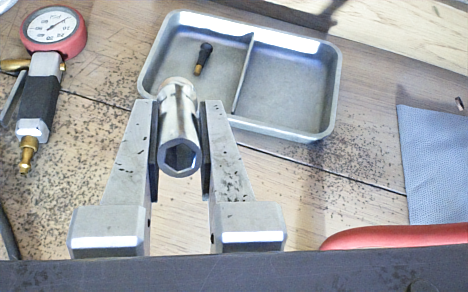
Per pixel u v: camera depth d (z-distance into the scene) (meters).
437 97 0.479
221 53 0.482
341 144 0.434
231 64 0.475
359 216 0.394
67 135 0.411
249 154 0.418
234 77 0.466
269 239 0.092
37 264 0.078
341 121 0.449
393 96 0.473
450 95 0.483
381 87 0.478
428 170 0.424
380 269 0.083
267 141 0.428
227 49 0.486
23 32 0.438
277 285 0.078
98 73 0.454
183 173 0.121
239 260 0.082
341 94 0.468
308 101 0.457
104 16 0.498
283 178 0.408
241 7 0.520
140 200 0.101
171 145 0.116
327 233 0.383
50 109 0.405
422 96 0.477
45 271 0.077
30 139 0.384
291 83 0.468
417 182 0.415
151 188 0.123
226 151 0.119
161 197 0.387
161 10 0.511
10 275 0.076
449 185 0.418
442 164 0.430
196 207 0.384
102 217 0.092
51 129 0.413
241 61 0.479
